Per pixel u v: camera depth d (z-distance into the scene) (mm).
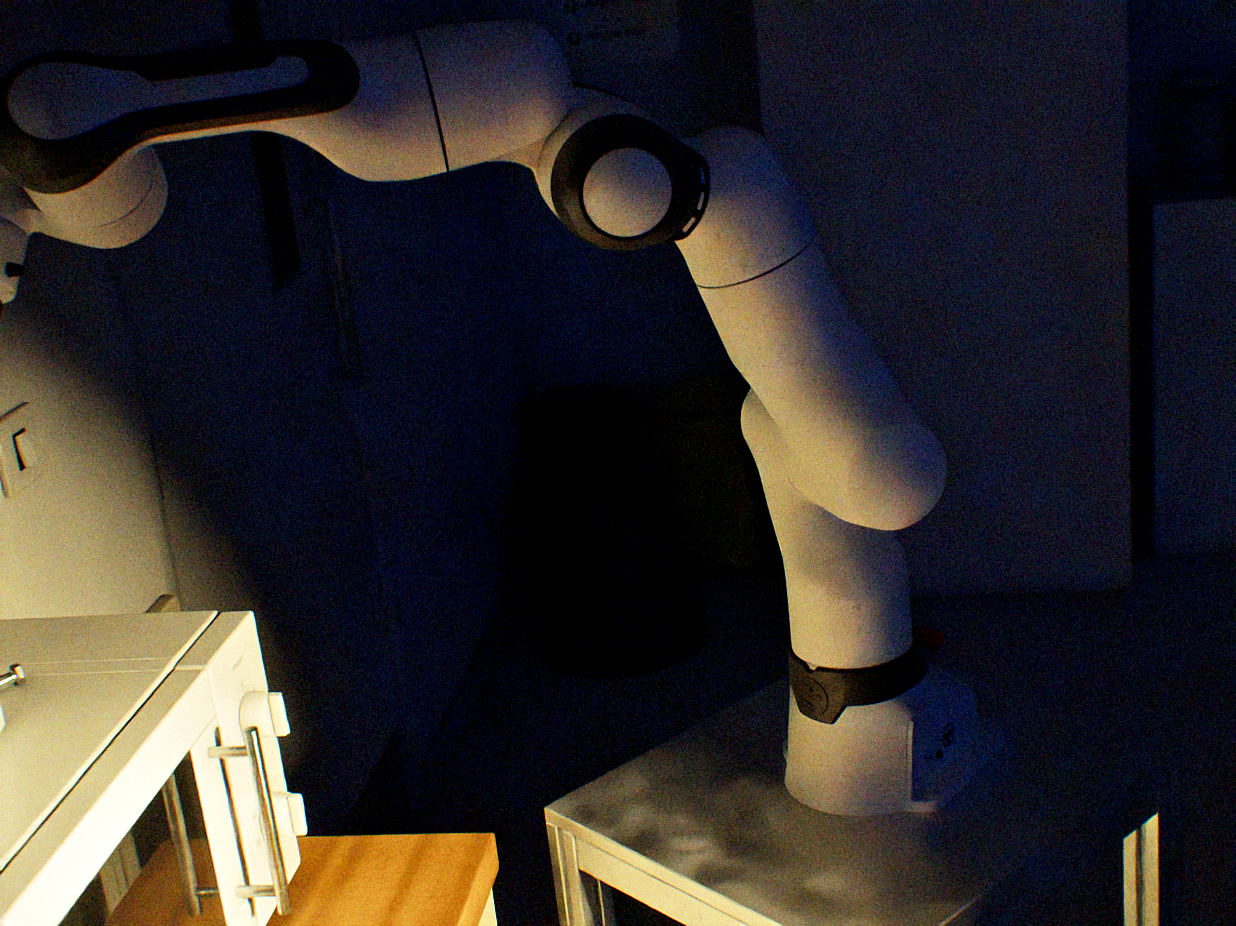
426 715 3461
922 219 3836
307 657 2835
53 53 1193
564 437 4307
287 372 2817
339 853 1581
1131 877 1628
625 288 4482
